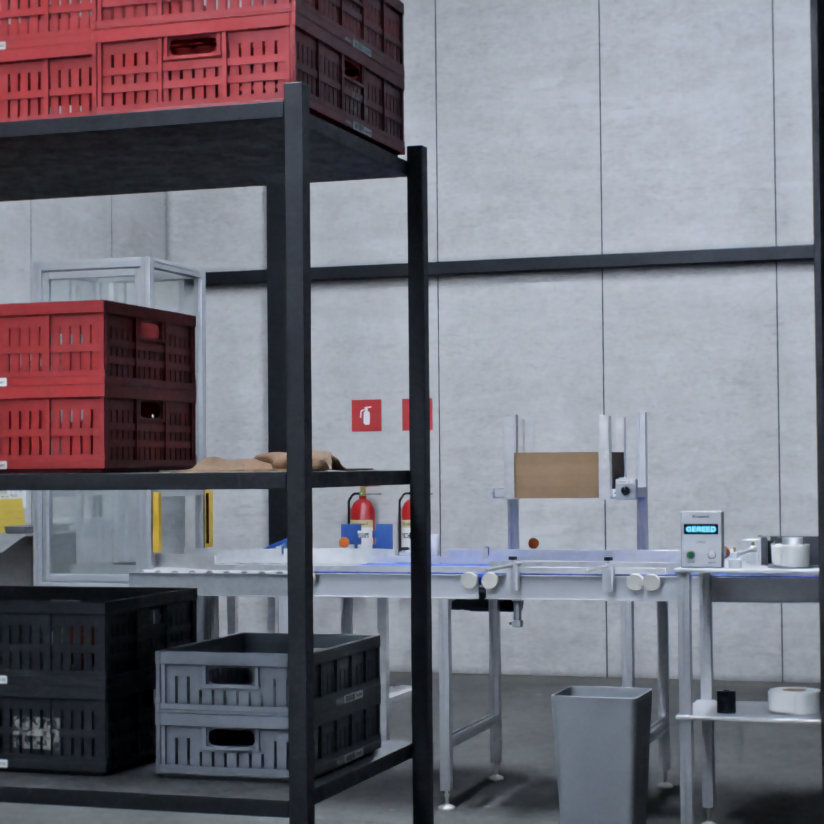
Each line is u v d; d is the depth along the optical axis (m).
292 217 3.160
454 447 11.524
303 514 3.140
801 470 10.850
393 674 11.451
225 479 3.190
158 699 3.381
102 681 3.396
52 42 3.463
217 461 3.627
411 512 3.780
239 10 3.257
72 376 3.432
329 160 3.620
